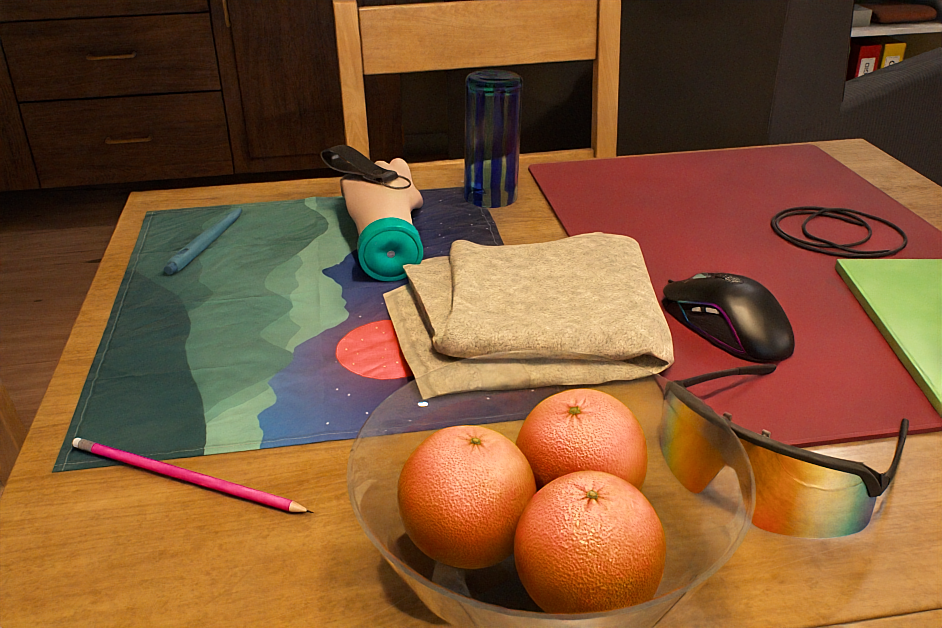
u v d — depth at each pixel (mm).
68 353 719
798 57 1270
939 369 654
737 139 1340
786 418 623
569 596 414
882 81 1510
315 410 644
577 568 410
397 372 686
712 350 700
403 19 1206
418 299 734
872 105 1472
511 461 463
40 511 559
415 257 803
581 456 474
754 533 533
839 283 791
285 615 486
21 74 2461
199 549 529
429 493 450
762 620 478
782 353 682
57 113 2528
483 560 458
